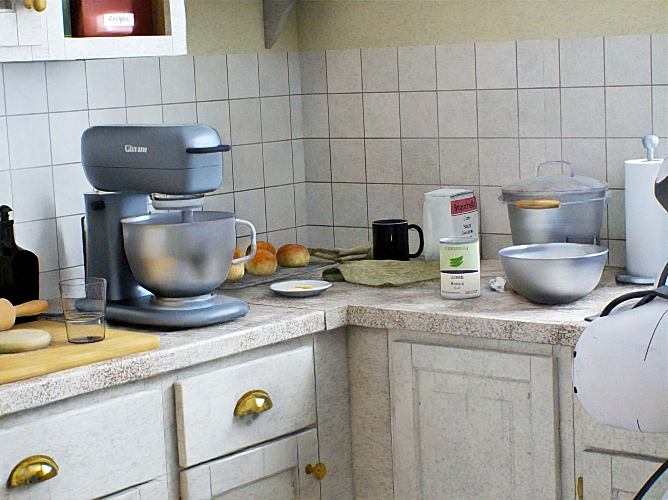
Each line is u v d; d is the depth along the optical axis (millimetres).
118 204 2776
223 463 2586
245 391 2621
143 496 2440
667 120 3028
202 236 2625
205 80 3379
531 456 2619
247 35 3492
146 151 2655
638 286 2876
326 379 2830
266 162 3553
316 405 2812
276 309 2801
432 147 3411
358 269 3106
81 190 3106
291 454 2727
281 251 3222
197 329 2627
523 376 2598
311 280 3019
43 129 3020
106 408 2367
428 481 2770
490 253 3347
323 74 3588
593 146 3144
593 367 1271
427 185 3434
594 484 2534
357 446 2891
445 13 3350
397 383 2778
